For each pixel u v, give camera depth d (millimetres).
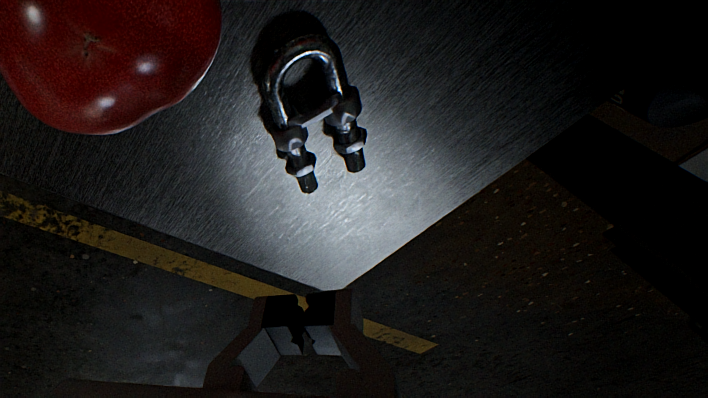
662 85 418
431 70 188
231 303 1347
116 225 1072
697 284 216
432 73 189
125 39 124
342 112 187
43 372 1688
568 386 1898
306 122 192
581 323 1484
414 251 1172
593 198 263
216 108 199
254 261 285
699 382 1894
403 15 170
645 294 1356
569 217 1084
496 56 183
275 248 276
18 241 1110
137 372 1705
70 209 1028
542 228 1113
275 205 247
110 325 1432
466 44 179
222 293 1305
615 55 184
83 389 158
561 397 1994
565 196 1028
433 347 1596
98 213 1040
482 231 1117
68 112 145
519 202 1040
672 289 842
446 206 250
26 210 1027
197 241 269
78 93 137
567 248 1176
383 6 167
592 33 177
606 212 256
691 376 1843
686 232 224
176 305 1349
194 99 196
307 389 1865
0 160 219
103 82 134
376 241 272
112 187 234
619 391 1954
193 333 1482
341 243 273
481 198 1028
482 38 178
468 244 1155
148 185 234
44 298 1306
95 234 1094
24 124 204
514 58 184
